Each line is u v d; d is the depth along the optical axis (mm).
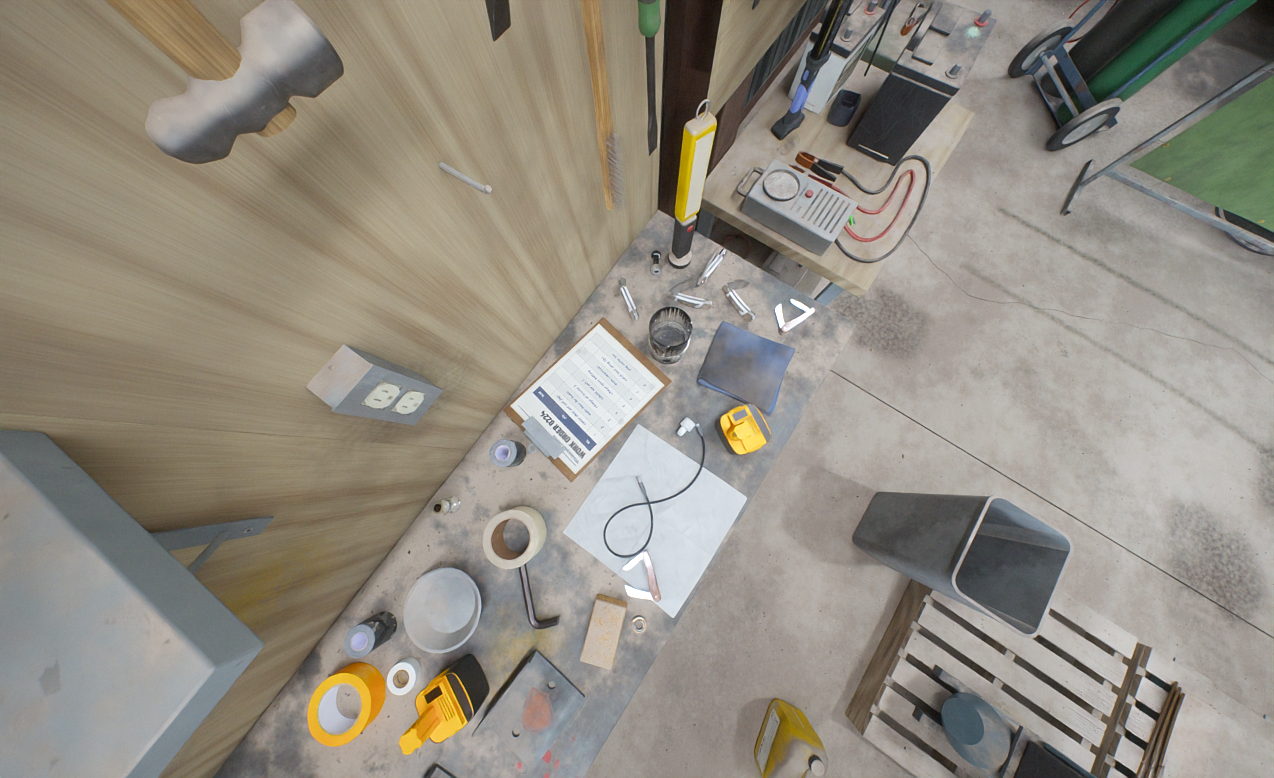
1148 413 1533
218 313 230
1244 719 1195
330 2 194
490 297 452
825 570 1419
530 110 342
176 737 153
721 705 1325
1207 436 1508
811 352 676
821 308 695
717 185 949
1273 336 1598
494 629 582
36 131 146
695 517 613
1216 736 1154
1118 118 1868
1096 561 1410
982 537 1169
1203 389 1551
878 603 1390
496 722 550
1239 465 1480
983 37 779
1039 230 1733
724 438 601
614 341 683
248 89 155
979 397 1560
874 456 1512
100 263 178
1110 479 1476
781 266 1300
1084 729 1196
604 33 365
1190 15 1388
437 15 237
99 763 142
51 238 163
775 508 1473
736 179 952
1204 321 1619
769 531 1454
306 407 321
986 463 1499
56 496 169
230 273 223
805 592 1403
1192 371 1569
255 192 212
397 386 352
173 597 162
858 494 1480
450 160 303
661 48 457
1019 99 1906
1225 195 1514
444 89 267
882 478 1492
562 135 397
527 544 610
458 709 507
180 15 133
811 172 953
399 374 342
